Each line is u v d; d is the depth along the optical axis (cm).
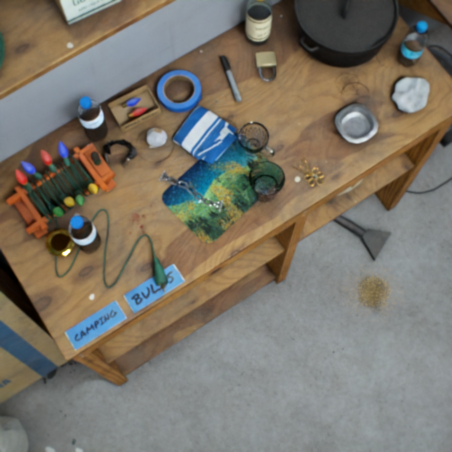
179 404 250.8
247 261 220.3
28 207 176.7
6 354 220.9
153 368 254.4
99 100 187.7
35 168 183.7
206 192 181.5
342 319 259.1
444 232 268.2
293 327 258.4
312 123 187.0
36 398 251.4
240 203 180.7
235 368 254.3
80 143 185.6
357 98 189.0
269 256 220.8
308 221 223.9
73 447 246.6
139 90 187.5
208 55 192.7
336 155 184.4
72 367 254.5
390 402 250.7
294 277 263.5
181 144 182.8
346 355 255.4
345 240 267.4
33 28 127.2
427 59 192.4
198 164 183.7
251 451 246.2
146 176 182.9
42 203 175.8
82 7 124.8
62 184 182.4
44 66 125.0
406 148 193.6
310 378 253.2
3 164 184.0
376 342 256.7
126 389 252.3
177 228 179.1
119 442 247.1
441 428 247.9
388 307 260.3
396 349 255.9
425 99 187.3
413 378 253.0
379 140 185.6
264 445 246.8
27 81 125.1
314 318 259.2
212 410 250.2
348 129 186.1
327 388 252.2
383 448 246.2
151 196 181.4
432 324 258.4
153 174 183.1
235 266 219.9
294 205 180.7
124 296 174.2
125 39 170.4
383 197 266.8
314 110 188.0
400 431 247.8
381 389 252.0
